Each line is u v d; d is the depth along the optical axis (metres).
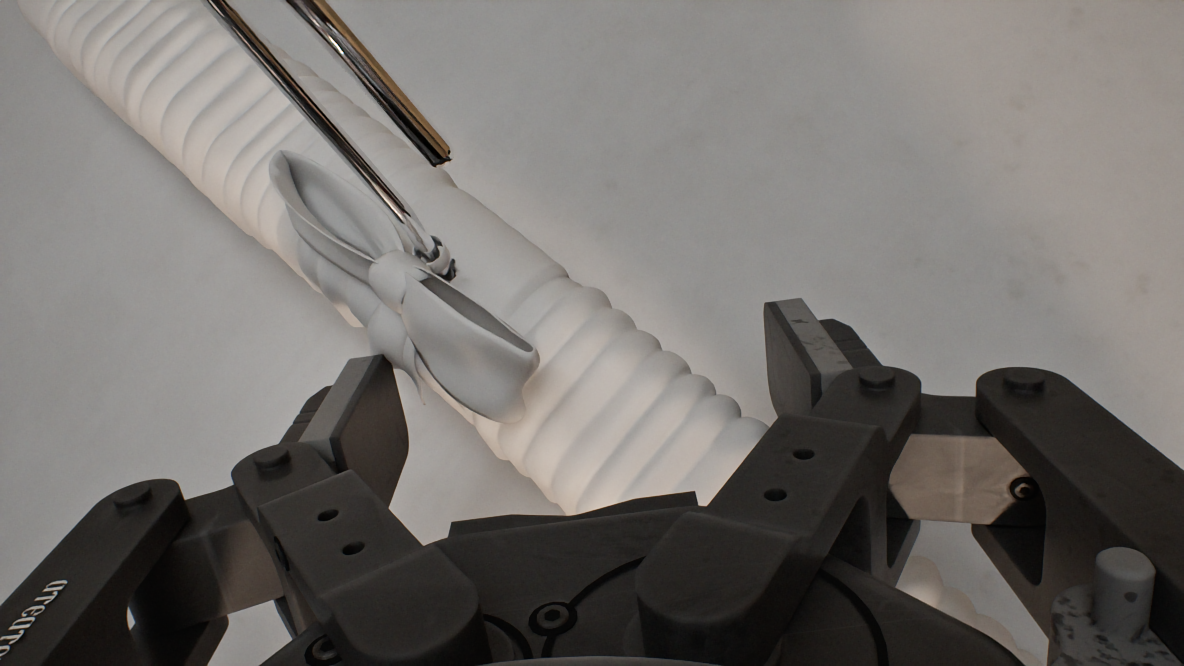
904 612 0.083
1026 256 0.217
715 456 0.148
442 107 0.251
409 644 0.076
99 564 0.109
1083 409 0.111
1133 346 0.206
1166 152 0.222
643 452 0.148
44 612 0.101
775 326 0.157
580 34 0.254
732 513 0.091
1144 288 0.211
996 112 0.231
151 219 0.248
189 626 0.126
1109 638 0.085
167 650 0.122
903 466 0.123
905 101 0.235
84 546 0.113
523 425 0.153
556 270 0.164
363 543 0.096
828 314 0.217
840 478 0.095
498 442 0.163
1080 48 0.235
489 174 0.241
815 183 0.230
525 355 0.130
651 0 0.256
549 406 0.152
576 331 0.156
